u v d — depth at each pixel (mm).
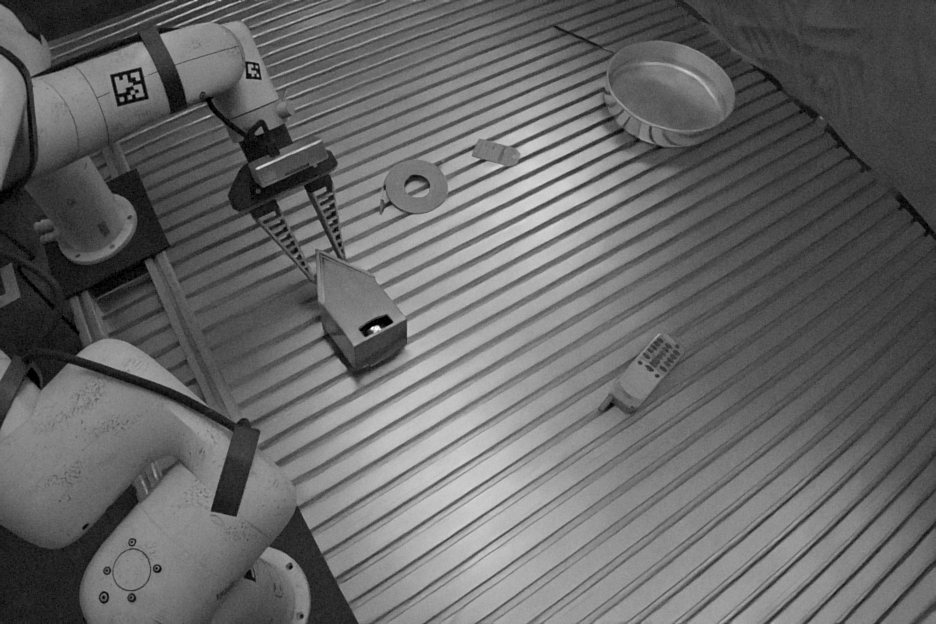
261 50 1142
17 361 396
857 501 807
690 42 1224
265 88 724
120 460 407
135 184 931
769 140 1104
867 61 999
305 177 789
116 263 862
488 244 959
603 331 897
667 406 846
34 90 493
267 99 727
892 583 743
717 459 814
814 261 980
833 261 982
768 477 818
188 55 577
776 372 881
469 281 924
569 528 773
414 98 1100
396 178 997
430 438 805
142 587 386
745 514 781
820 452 826
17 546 1329
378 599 711
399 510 772
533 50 1181
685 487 794
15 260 390
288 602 632
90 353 415
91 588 386
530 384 850
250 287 905
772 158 1083
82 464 388
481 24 1210
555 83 1140
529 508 770
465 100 1106
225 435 436
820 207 1036
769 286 951
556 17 1234
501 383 848
